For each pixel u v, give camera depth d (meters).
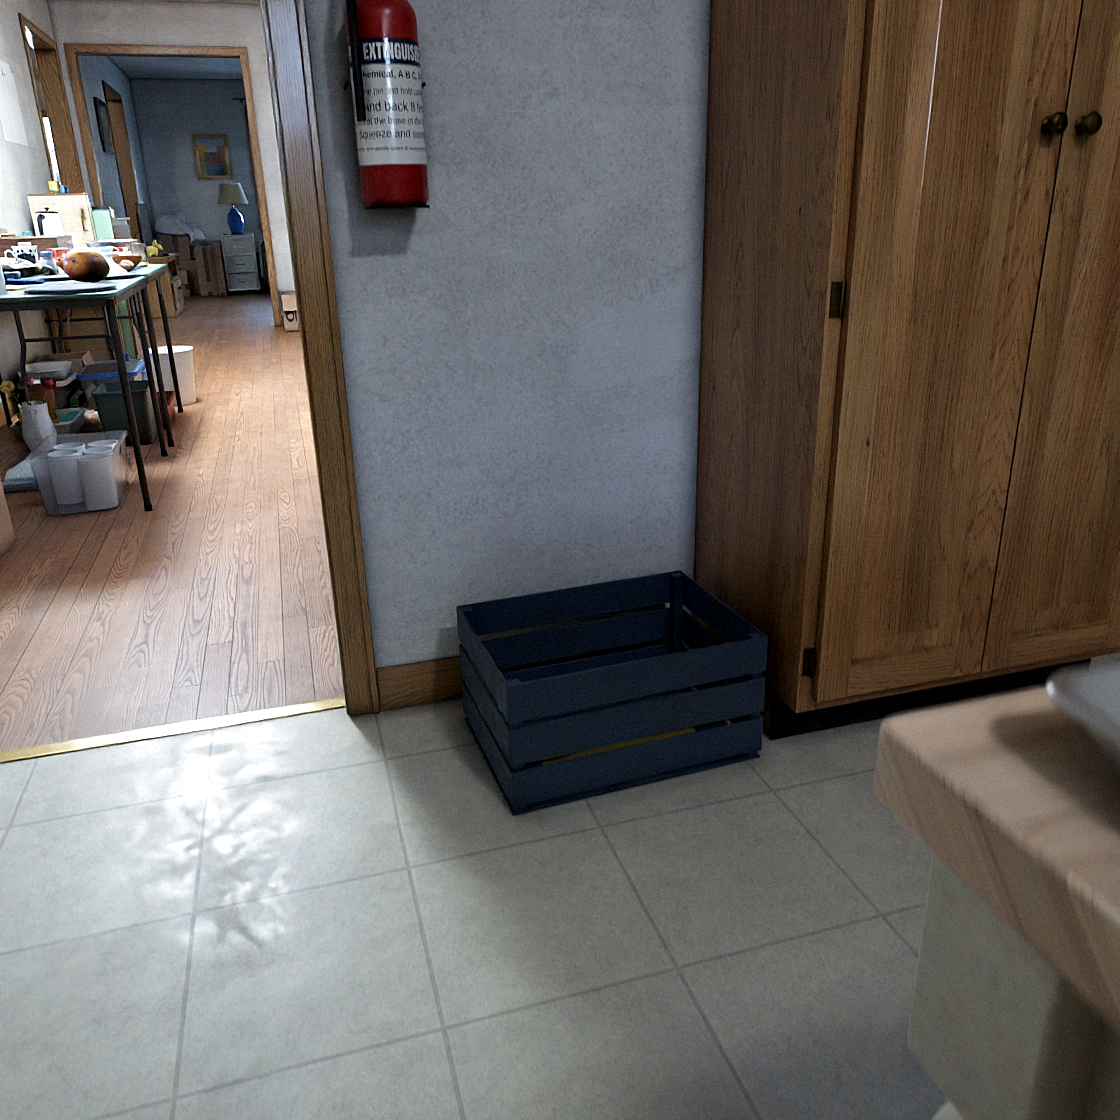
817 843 1.424
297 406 4.714
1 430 4.345
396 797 1.561
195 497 3.243
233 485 3.375
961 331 1.414
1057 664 1.846
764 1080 1.044
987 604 1.610
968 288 1.393
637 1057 1.076
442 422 1.685
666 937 1.250
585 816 1.501
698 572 1.920
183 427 4.313
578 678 1.458
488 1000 1.158
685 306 1.745
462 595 1.809
